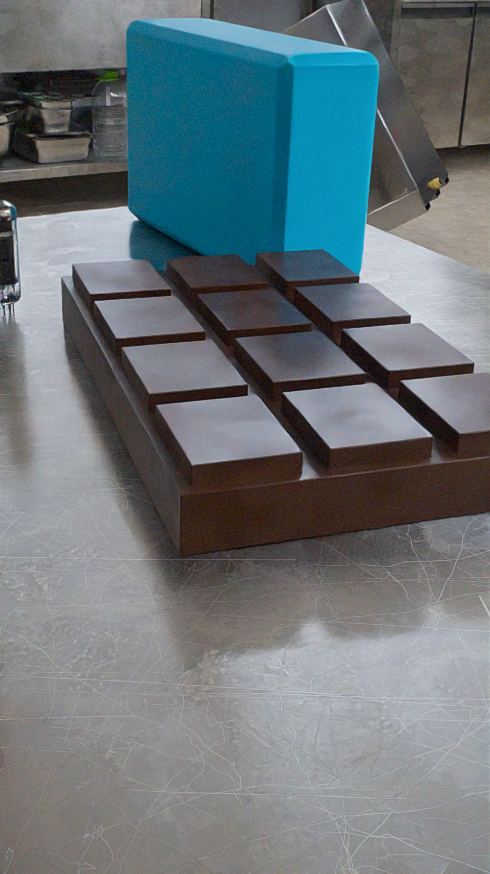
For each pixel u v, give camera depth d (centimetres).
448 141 515.0
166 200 79.5
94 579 40.0
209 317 56.9
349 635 37.5
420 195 349.7
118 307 56.3
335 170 67.6
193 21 79.1
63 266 74.4
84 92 455.6
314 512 42.7
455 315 68.3
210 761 31.7
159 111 77.7
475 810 30.4
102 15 401.9
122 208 89.3
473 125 519.1
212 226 74.1
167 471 42.2
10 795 30.2
